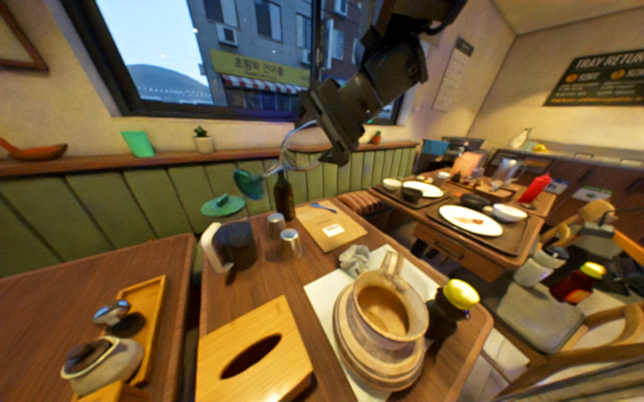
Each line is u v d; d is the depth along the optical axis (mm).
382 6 131
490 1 1478
